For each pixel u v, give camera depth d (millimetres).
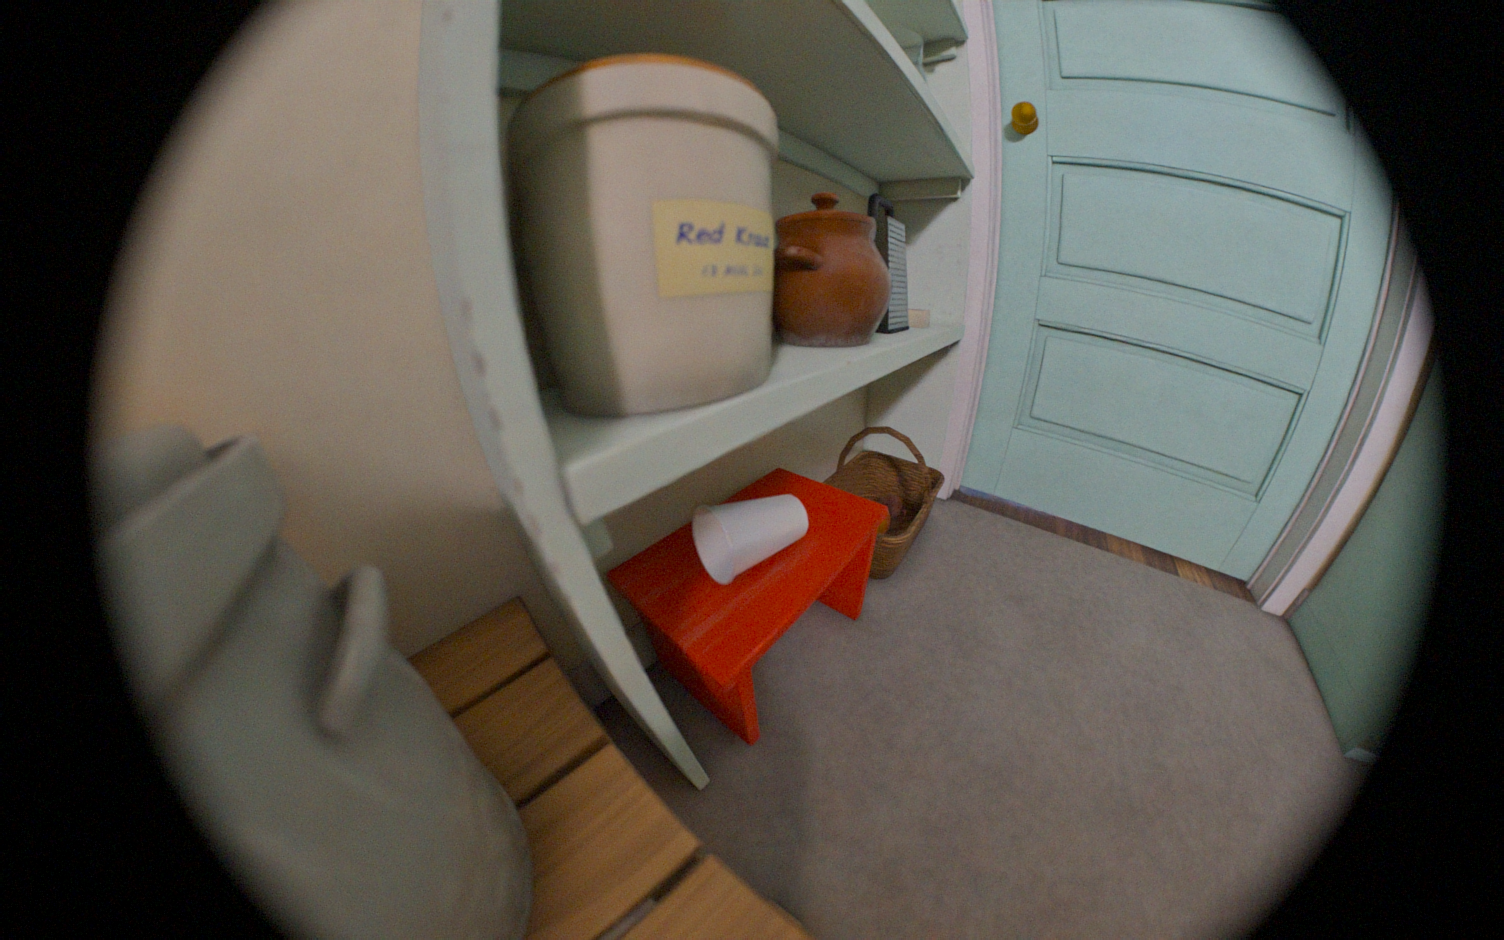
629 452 152
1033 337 677
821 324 386
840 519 474
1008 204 587
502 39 133
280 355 120
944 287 663
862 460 889
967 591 612
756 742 399
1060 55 350
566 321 183
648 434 159
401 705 83
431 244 164
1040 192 531
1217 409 429
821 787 339
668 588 371
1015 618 536
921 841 262
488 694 220
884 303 388
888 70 235
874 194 461
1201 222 333
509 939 64
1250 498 402
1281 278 249
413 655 230
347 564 184
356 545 190
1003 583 616
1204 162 274
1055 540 706
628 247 160
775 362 338
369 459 192
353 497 185
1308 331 237
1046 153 482
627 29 164
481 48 55
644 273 169
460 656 241
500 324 101
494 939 55
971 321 689
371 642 67
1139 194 399
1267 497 369
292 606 55
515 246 241
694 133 144
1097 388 616
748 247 194
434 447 236
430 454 234
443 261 115
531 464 125
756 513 374
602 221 152
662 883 123
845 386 295
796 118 360
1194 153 280
